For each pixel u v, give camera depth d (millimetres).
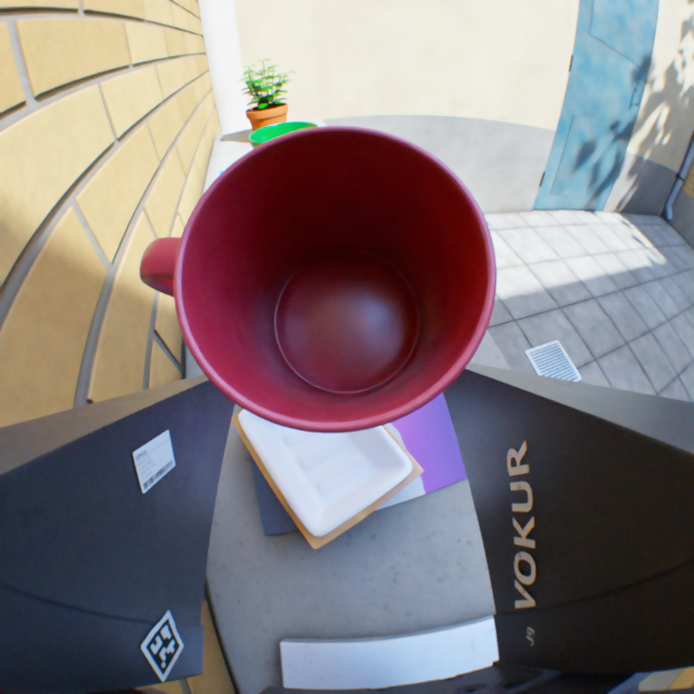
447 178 73
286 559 216
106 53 148
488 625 159
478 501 70
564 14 634
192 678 109
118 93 192
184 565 51
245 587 200
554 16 660
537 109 1136
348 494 223
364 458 242
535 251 1487
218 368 75
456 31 800
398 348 162
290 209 113
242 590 198
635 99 996
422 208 97
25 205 97
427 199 90
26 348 100
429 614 183
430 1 680
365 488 217
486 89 1045
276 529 229
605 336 1148
